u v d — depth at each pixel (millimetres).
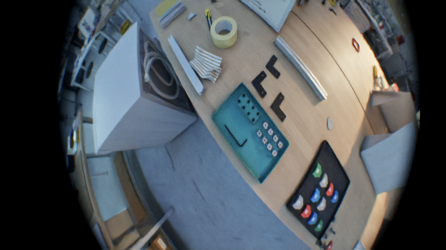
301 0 516
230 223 923
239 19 495
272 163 341
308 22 518
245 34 471
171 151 1107
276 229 894
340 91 416
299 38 480
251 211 967
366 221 214
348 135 361
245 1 514
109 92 375
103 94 370
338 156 340
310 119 382
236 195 1016
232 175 1073
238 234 885
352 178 305
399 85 1030
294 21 510
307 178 323
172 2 547
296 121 380
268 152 351
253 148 354
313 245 239
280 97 402
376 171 253
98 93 370
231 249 822
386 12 966
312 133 368
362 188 282
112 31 1707
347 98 408
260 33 475
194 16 502
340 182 306
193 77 393
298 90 411
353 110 392
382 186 215
